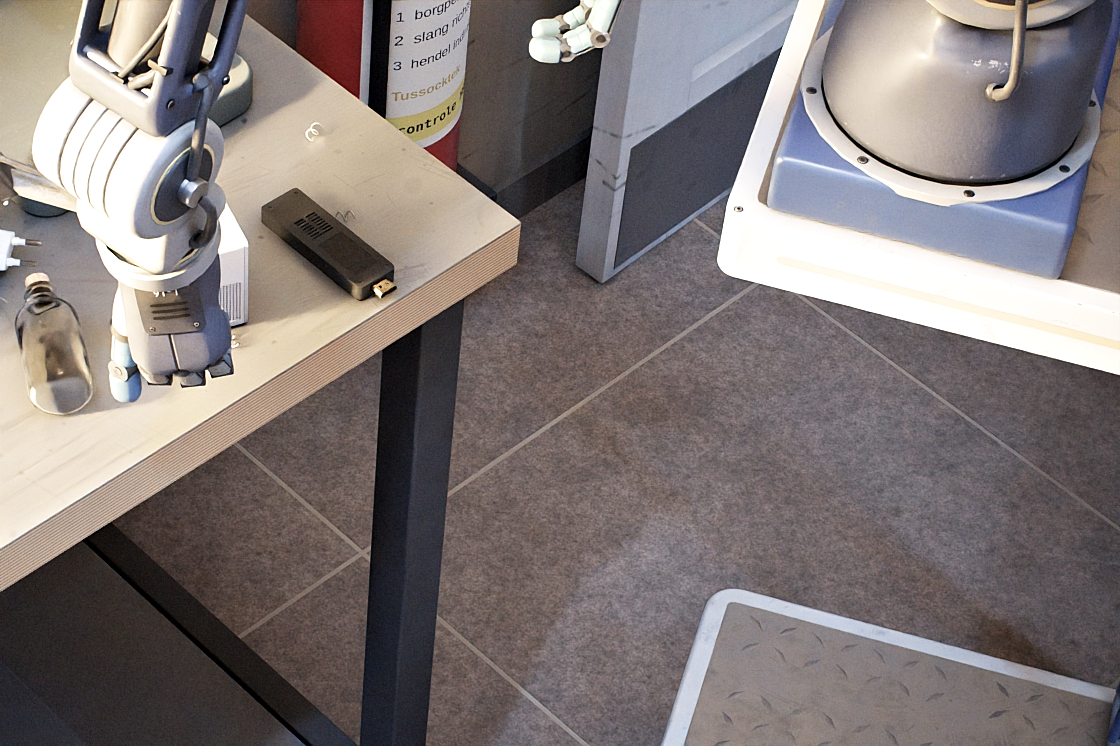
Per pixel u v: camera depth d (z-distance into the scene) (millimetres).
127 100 1373
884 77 1441
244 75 1902
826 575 2795
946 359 3012
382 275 1808
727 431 2915
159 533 2761
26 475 1687
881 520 2850
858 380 2980
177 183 1404
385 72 2465
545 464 2864
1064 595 2803
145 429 1719
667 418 2921
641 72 2826
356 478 2830
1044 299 1479
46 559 1691
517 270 3050
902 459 2909
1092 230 1513
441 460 2044
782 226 1496
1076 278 1486
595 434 2897
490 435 2884
